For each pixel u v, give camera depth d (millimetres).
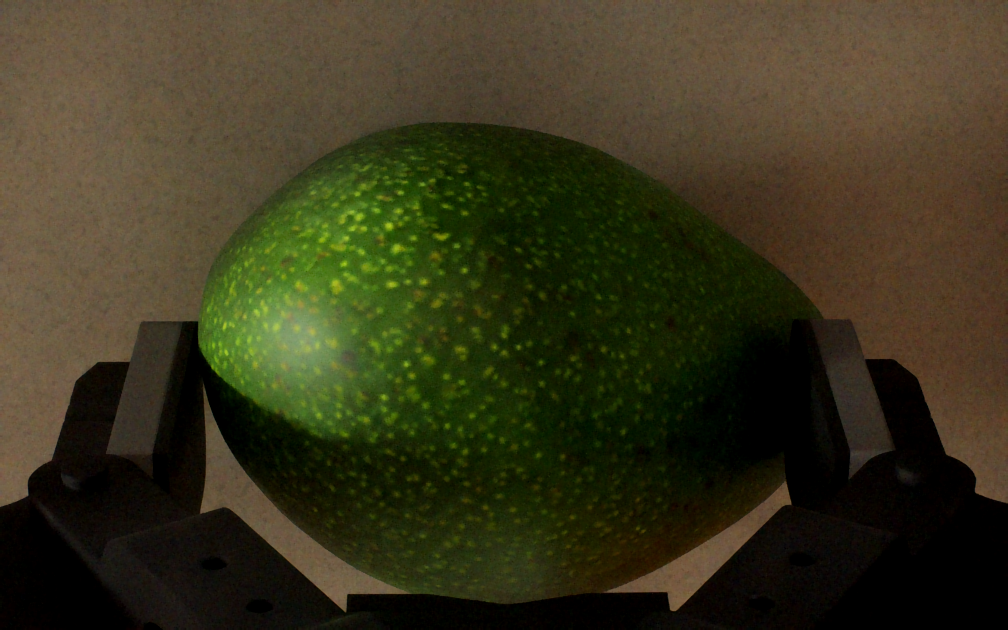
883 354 352
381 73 317
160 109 310
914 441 276
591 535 282
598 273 277
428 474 272
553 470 274
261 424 278
